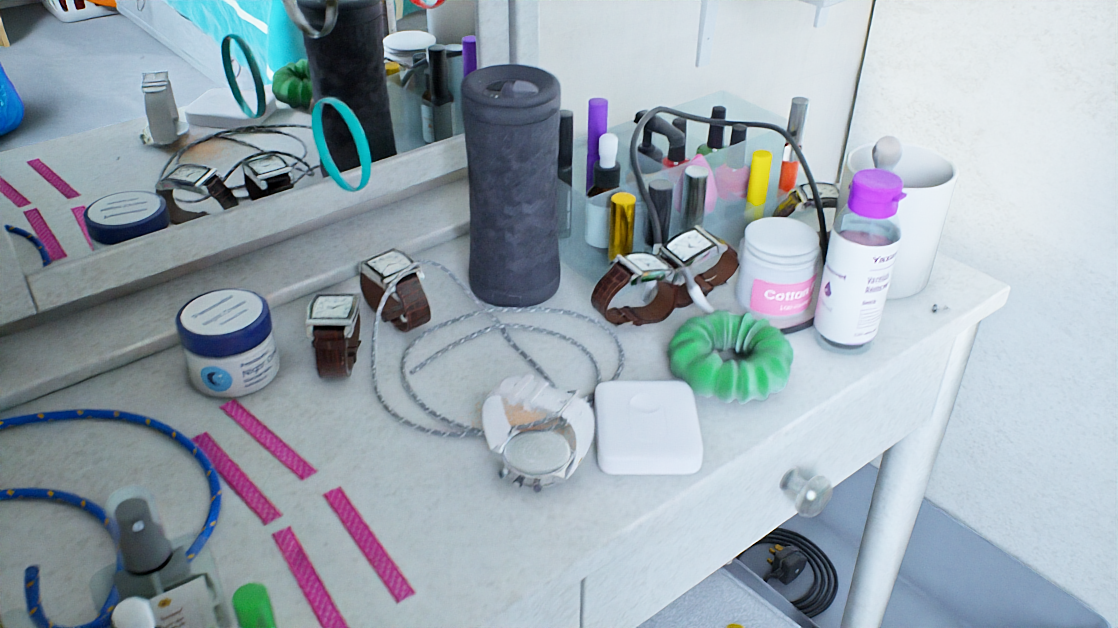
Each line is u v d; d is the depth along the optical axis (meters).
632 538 0.607
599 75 1.023
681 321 0.774
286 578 0.567
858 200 0.677
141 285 0.805
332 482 0.629
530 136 0.702
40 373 0.693
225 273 0.797
